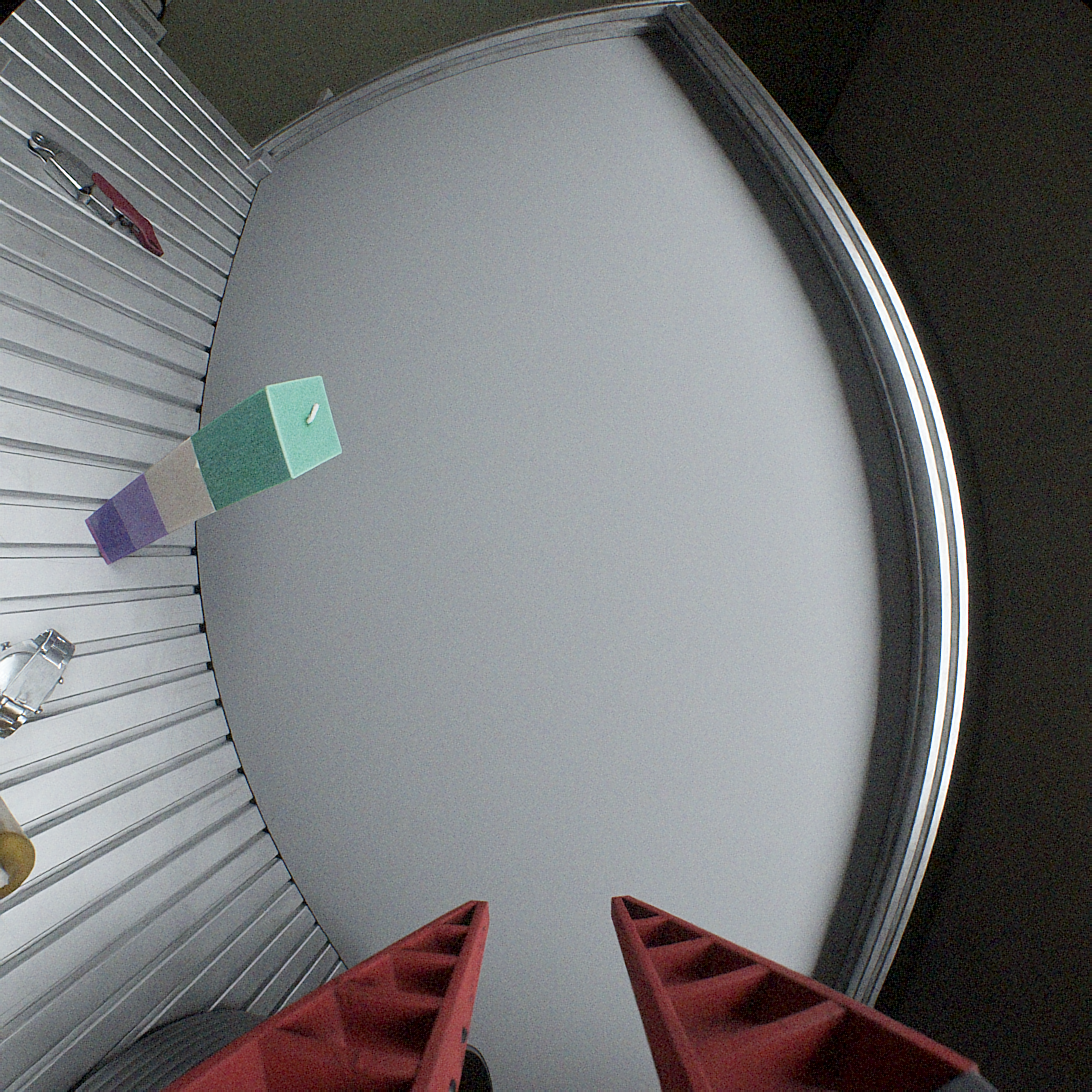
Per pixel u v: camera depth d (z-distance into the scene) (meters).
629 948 0.051
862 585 0.185
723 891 0.197
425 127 0.227
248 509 0.249
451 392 0.221
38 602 0.117
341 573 0.234
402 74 0.208
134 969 0.092
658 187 0.197
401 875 0.235
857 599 0.185
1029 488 0.529
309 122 0.230
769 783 0.194
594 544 0.209
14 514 0.101
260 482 0.130
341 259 0.237
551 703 0.214
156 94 0.118
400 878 0.236
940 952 0.594
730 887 0.196
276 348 0.247
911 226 0.623
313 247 0.244
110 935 0.091
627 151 0.199
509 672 0.217
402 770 0.230
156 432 0.219
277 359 0.246
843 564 0.187
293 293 0.246
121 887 0.114
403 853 0.234
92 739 0.131
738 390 0.195
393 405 0.227
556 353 0.211
